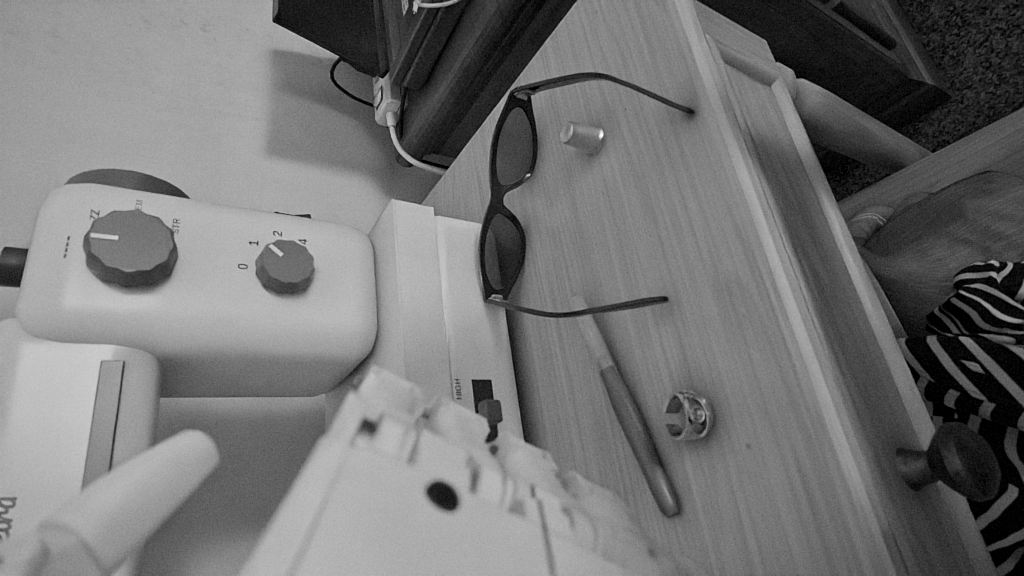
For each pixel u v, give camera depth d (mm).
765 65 376
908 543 217
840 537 196
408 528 72
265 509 564
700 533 244
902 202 448
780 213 274
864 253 434
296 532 67
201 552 522
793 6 649
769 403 223
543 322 359
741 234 241
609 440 298
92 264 272
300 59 823
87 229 285
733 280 243
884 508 198
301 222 355
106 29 681
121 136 639
